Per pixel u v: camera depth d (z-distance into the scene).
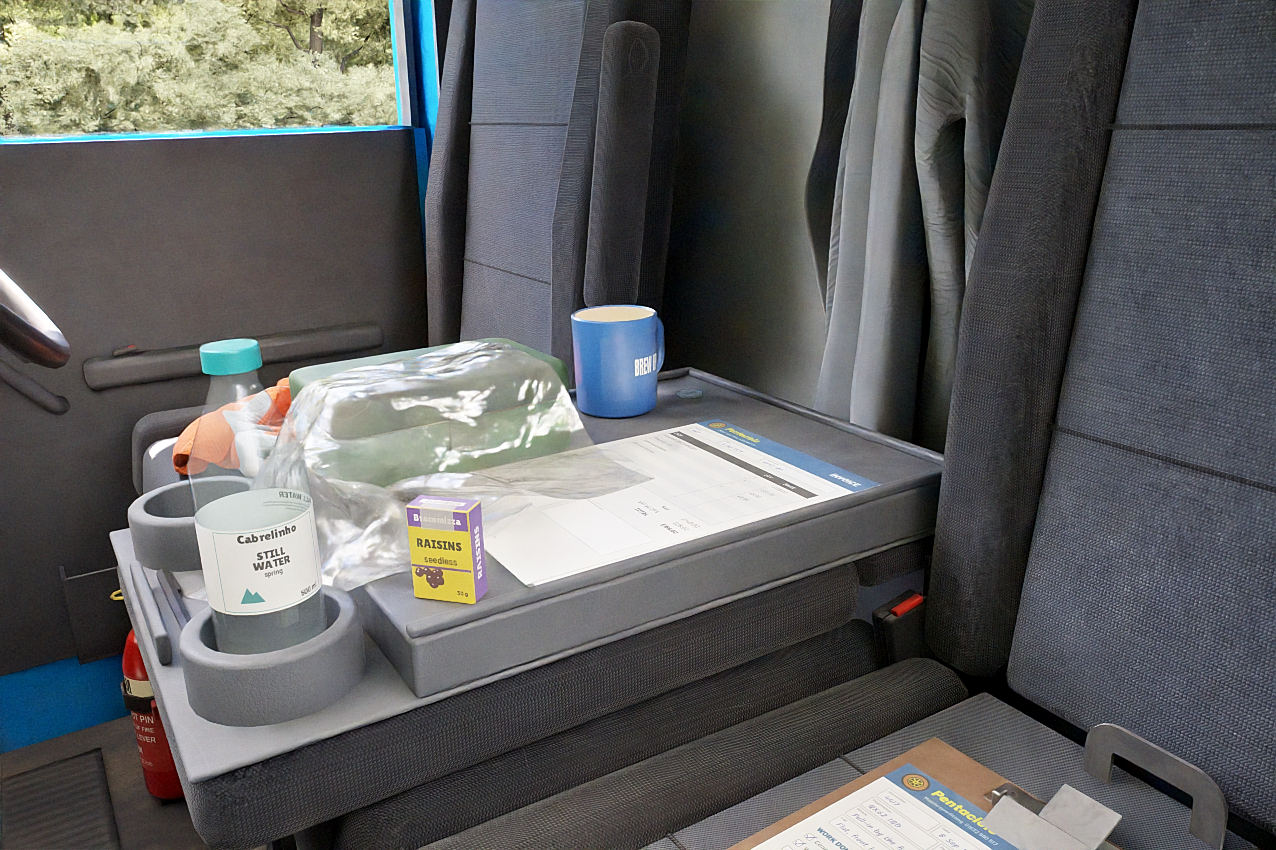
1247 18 0.589
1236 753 0.614
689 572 0.683
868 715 0.715
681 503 0.755
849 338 0.981
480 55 1.470
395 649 0.617
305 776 0.572
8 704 1.639
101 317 1.560
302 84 24.290
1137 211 0.648
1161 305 0.638
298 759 0.571
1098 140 0.663
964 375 0.727
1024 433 0.704
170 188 1.564
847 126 0.991
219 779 0.554
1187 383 0.626
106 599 1.607
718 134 1.279
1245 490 0.601
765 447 0.869
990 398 0.710
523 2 1.348
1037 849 0.592
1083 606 0.693
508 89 1.399
